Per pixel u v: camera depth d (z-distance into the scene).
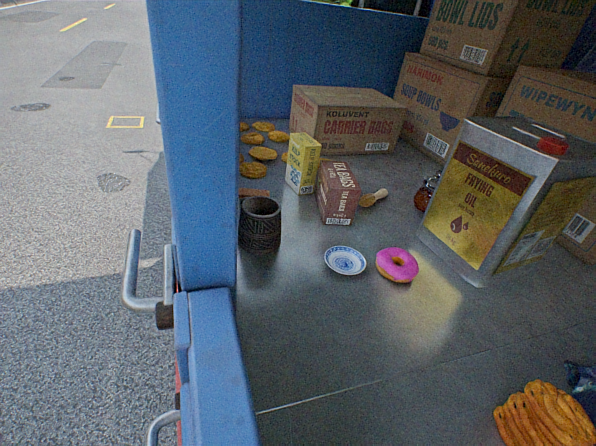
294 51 1.440
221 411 0.178
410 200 1.074
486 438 0.487
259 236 0.734
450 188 0.777
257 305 0.643
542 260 0.884
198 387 0.187
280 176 1.102
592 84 0.849
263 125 1.437
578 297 0.776
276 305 0.648
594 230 0.867
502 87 1.150
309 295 0.680
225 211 0.218
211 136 0.185
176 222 0.212
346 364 0.561
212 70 0.164
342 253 0.793
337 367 0.554
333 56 1.504
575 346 0.652
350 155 1.326
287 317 0.628
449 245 0.804
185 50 0.156
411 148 1.481
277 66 1.456
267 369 0.536
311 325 0.619
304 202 0.983
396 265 0.739
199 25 0.151
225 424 0.173
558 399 0.435
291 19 1.360
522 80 1.030
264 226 0.722
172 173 0.191
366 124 1.265
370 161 1.300
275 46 1.404
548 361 0.614
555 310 0.730
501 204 0.667
